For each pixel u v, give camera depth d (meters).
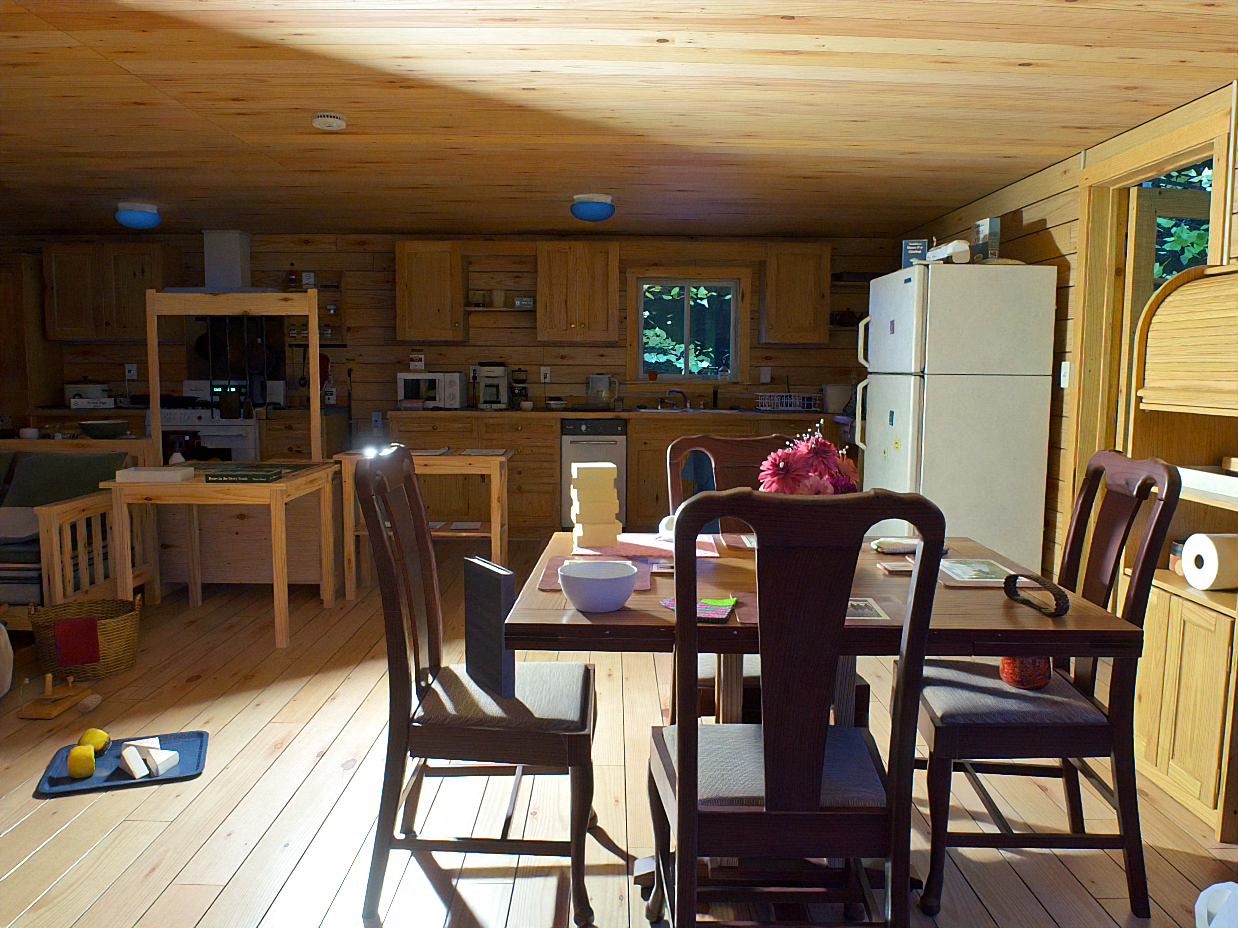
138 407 6.326
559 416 6.290
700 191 5.085
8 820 2.403
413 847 1.999
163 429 6.242
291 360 6.856
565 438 6.334
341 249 6.770
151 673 3.597
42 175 4.652
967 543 2.402
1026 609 1.737
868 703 2.247
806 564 1.469
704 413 6.292
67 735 2.975
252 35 2.690
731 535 2.471
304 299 4.633
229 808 2.501
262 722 3.117
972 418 4.182
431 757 1.972
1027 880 2.167
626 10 2.502
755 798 1.603
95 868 2.182
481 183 4.900
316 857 2.256
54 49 2.786
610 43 2.762
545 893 2.114
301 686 3.477
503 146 4.073
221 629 4.217
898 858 1.540
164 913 2.007
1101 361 4.018
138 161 4.352
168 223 6.263
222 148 4.102
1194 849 2.300
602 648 1.629
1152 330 2.720
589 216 5.208
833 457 1.964
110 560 4.253
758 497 1.423
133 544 4.624
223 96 3.305
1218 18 2.468
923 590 1.468
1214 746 2.347
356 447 6.927
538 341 6.849
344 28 2.639
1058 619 1.666
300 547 4.767
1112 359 4.019
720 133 3.821
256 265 6.780
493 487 4.722
